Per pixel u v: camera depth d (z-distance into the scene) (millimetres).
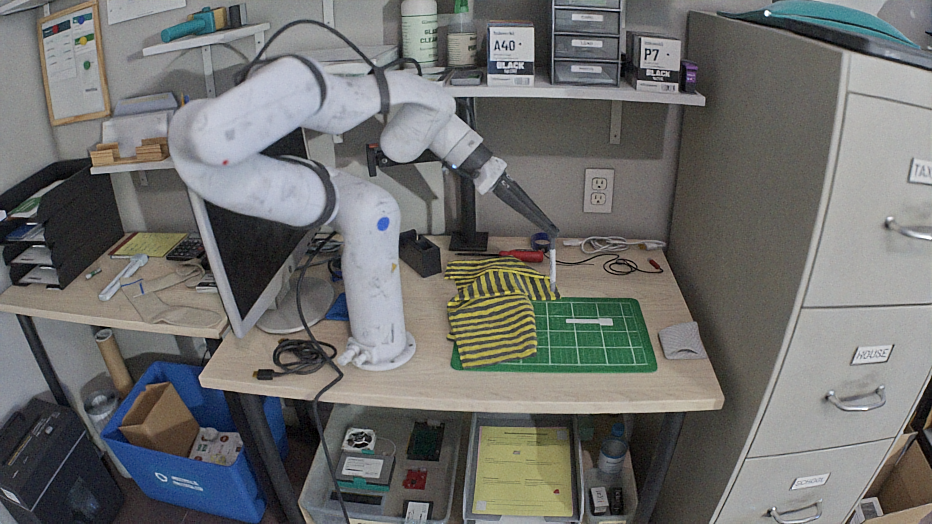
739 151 888
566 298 1140
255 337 1034
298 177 748
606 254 1310
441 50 1224
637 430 1621
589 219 1391
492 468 1246
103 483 1329
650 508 1055
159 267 1293
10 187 1199
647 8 1136
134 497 1445
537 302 1130
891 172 575
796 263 677
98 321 1086
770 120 750
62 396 1335
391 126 884
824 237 628
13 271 1204
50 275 1241
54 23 1195
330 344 1007
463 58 1145
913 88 519
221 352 988
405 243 1263
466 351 983
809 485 856
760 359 783
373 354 940
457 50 1138
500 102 1272
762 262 796
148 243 1412
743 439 815
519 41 966
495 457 1277
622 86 1028
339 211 845
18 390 1213
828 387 742
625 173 1327
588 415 1506
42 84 1286
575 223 1399
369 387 911
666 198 1347
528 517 1181
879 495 1131
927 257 623
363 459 1400
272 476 1095
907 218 601
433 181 1376
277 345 1012
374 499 1304
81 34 1215
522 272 1196
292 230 1123
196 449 1552
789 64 666
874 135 557
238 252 895
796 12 731
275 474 1092
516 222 1410
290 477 1603
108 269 1286
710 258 1051
